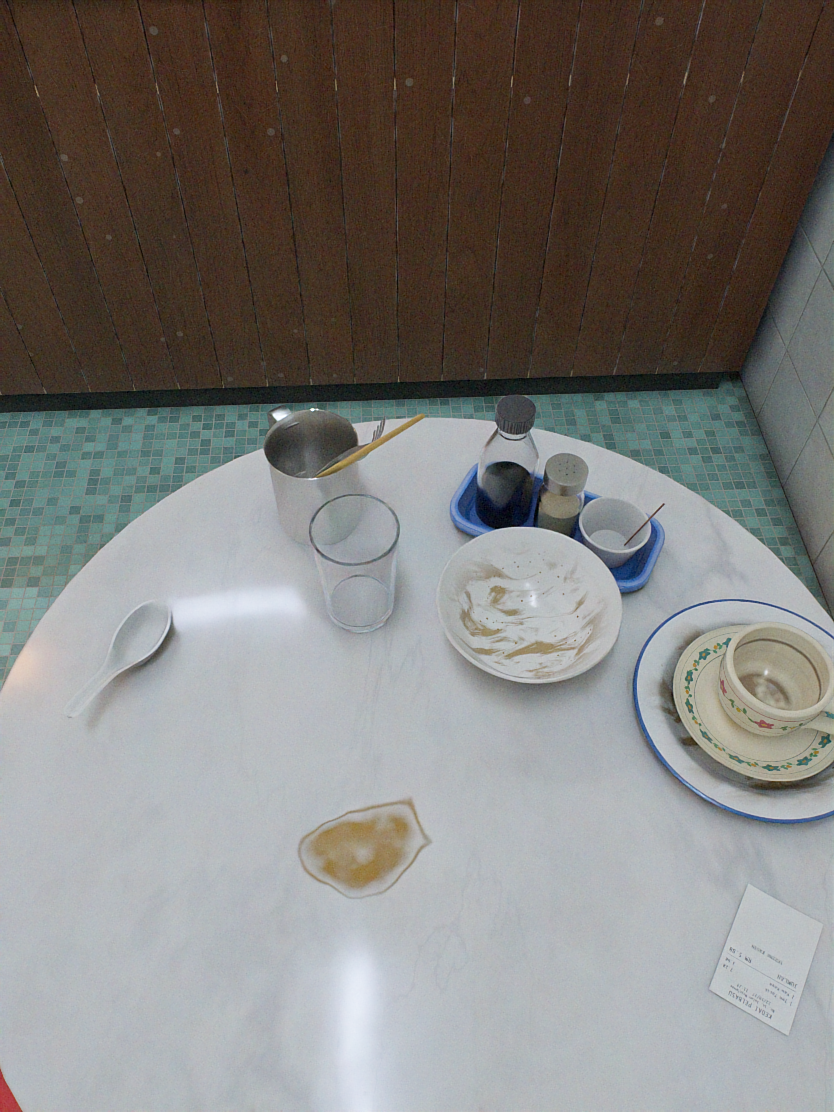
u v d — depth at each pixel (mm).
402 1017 629
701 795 702
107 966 647
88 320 1790
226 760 739
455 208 1636
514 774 734
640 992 639
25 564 1773
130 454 1945
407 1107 597
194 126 1489
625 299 1821
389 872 687
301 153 1536
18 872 685
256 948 655
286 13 1358
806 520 1801
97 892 677
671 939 660
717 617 802
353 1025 626
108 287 1731
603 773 735
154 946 655
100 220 1616
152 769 734
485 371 1963
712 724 746
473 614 800
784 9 1393
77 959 649
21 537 1812
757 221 1693
